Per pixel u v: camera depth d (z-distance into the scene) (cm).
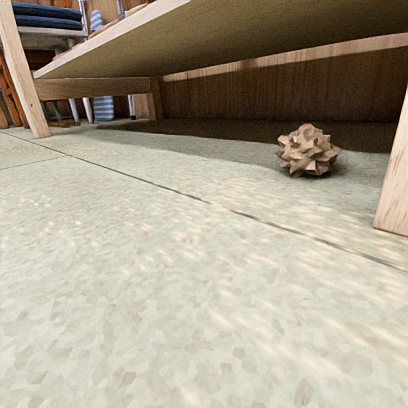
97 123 135.8
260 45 56.6
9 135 111.3
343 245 15.7
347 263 14.1
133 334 10.8
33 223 22.2
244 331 10.6
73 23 114.4
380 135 47.4
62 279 14.7
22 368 9.7
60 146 65.6
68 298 13.2
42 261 16.5
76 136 84.7
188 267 14.9
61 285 14.2
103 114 149.3
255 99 87.8
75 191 29.7
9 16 73.1
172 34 40.7
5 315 12.3
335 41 58.0
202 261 15.3
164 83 120.2
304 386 8.4
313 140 25.8
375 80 61.5
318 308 11.4
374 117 64.4
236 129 69.5
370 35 53.1
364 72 62.5
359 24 42.7
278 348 9.7
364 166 30.3
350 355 9.2
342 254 14.9
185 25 36.2
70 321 11.7
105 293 13.3
